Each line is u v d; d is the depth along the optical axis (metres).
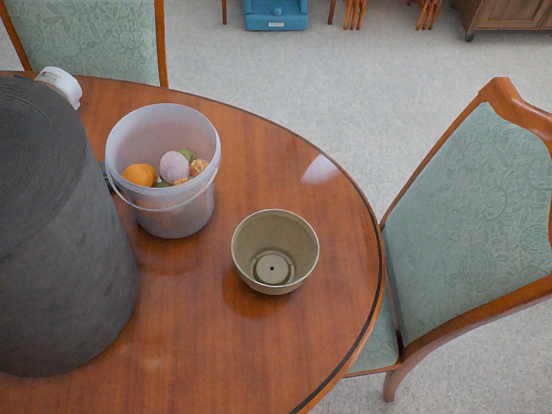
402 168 2.115
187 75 2.356
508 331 1.734
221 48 2.478
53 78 1.115
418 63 2.500
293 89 2.345
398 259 1.206
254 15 2.492
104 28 1.313
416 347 1.132
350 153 2.145
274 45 2.514
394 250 1.230
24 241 0.560
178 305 0.939
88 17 1.288
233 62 2.425
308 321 0.936
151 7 1.311
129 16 1.304
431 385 1.616
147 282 0.961
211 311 0.936
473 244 0.946
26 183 0.602
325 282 0.983
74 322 0.748
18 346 0.722
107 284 0.777
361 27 2.636
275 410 0.845
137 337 0.901
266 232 0.988
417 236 1.129
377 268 1.007
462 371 1.647
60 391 0.842
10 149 0.630
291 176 1.124
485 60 2.543
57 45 1.323
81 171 0.618
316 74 2.412
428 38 2.616
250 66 2.416
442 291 1.019
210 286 0.964
